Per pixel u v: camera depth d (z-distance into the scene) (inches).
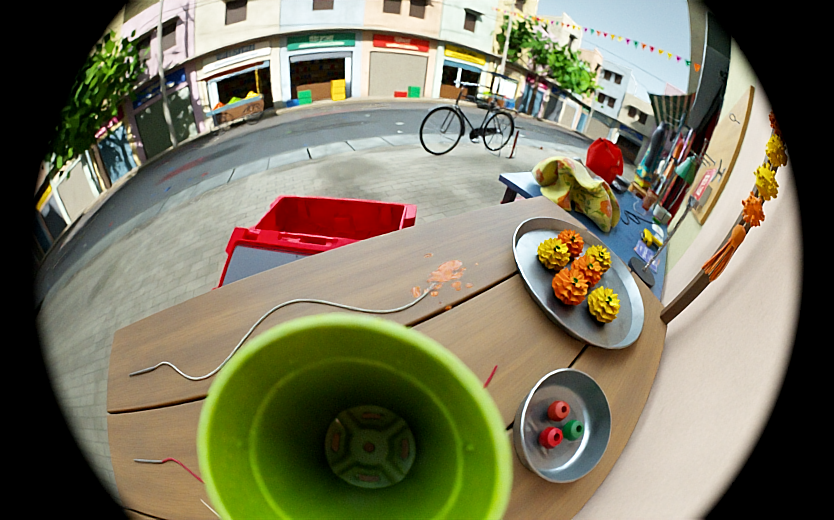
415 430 5.02
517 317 8.75
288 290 8.59
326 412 4.87
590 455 3.94
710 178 5.29
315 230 55.84
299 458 3.33
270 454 2.58
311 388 4.01
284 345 3.13
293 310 7.97
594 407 5.29
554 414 5.23
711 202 9.18
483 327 8.33
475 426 2.64
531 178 26.09
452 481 2.52
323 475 3.58
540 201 16.96
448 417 3.29
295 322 3.23
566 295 8.78
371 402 5.63
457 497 2.16
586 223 19.77
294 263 9.68
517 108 493.79
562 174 20.42
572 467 3.96
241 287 8.28
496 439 2.23
